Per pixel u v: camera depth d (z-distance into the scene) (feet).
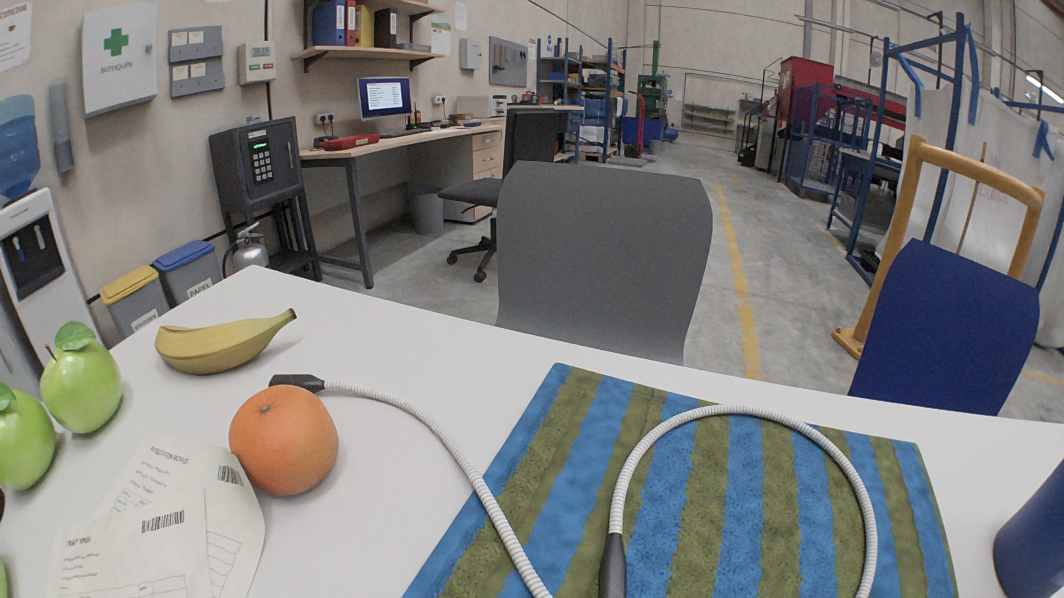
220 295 1.120
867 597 0.319
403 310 1.078
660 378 0.842
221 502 0.450
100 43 1.847
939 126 4.912
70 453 0.378
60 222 2.269
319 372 0.809
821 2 23.093
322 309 1.065
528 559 0.459
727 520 0.500
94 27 1.632
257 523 0.430
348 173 5.352
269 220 6.226
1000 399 1.190
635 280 2.336
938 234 5.002
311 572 0.399
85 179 2.547
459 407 0.749
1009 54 13.619
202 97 4.118
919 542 0.363
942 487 0.452
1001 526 0.302
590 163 19.046
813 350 4.917
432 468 0.610
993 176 2.303
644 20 30.786
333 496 0.529
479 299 6.103
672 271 2.244
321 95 6.541
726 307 6.051
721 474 0.583
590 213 2.290
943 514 0.398
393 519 0.510
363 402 0.739
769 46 27.621
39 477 0.259
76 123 2.126
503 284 2.577
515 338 0.974
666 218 2.162
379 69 7.801
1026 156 3.153
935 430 0.592
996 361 1.205
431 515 0.526
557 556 0.464
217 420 0.622
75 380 0.401
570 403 0.752
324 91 6.576
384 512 0.519
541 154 6.167
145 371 0.702
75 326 0.438
